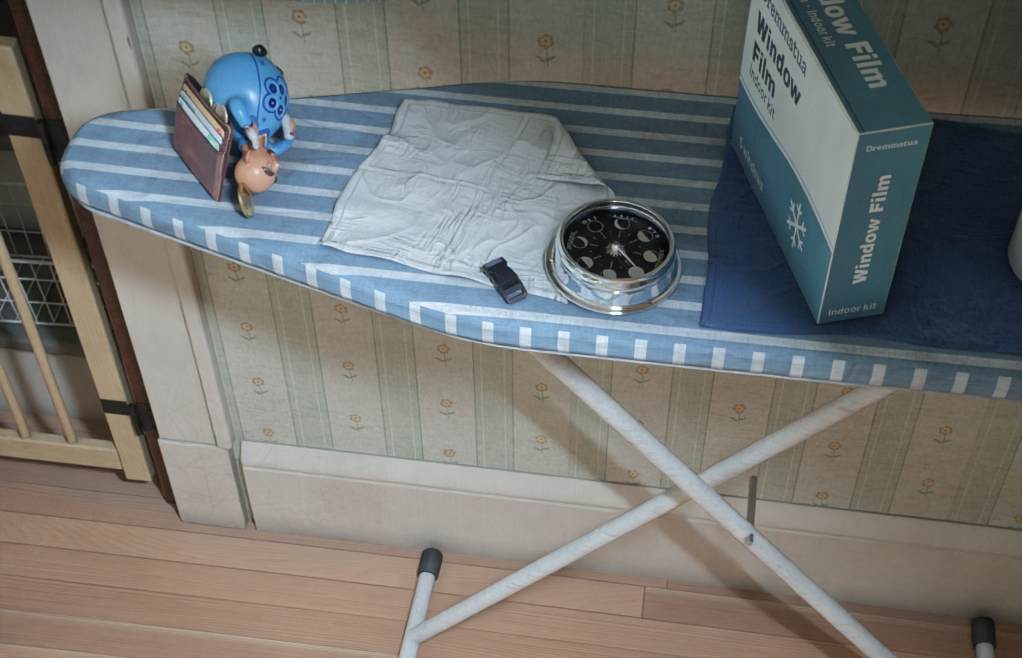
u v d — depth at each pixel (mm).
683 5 1473
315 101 1483
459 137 1447
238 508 2186
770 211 1351
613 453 2001
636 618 2125
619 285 1267
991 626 2086
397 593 2151
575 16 1499
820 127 1196
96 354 2017
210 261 1837
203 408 2028
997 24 1444
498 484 2066
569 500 2062
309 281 1339
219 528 2228
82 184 1398
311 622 2117
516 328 1281
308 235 1351
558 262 1295
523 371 1904
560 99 1489
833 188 1188
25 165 1777
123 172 1405
